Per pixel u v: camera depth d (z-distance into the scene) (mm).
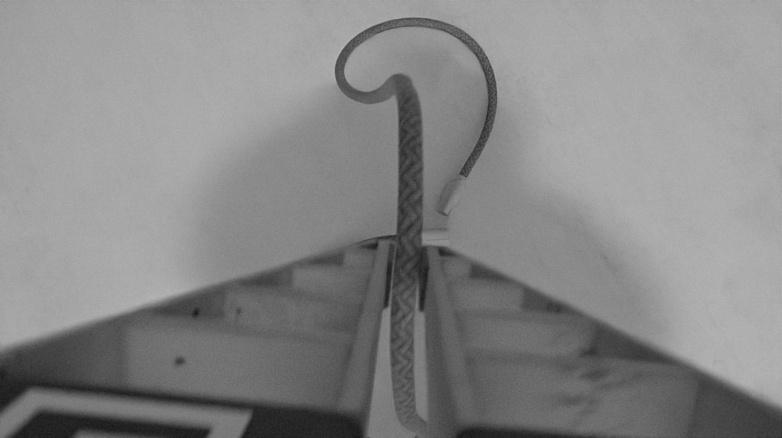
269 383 61
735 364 279
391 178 321
